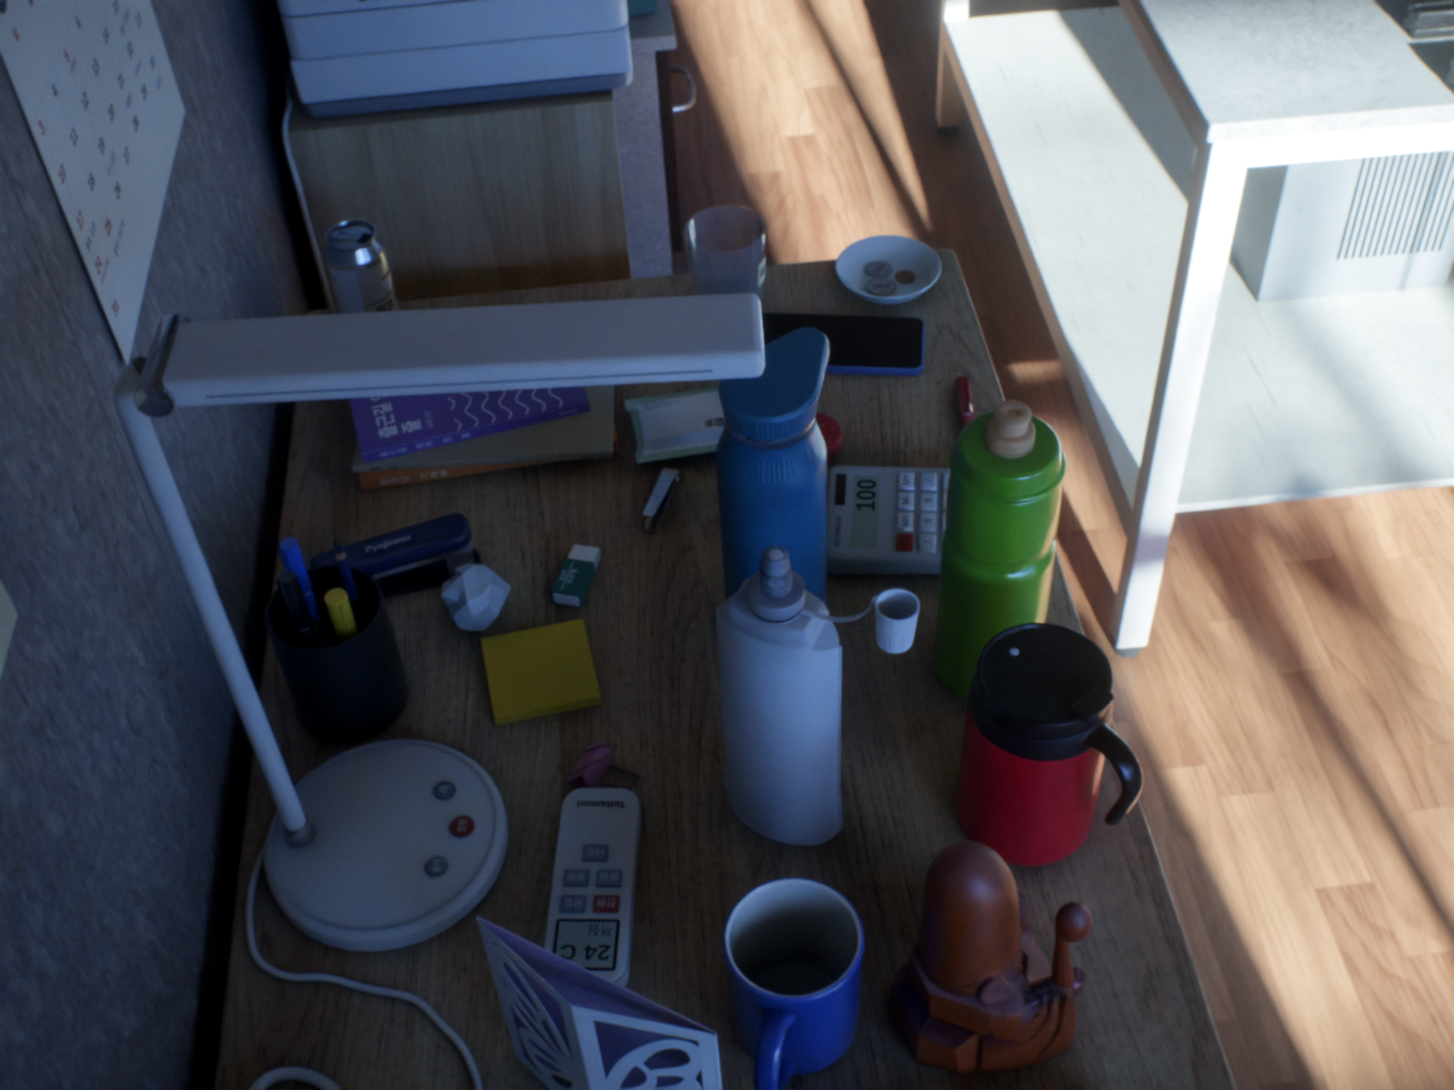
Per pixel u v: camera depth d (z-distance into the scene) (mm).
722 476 1081
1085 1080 965
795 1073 969
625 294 1508
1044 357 2550
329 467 1363
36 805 814
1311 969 1809
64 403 914
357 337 798
